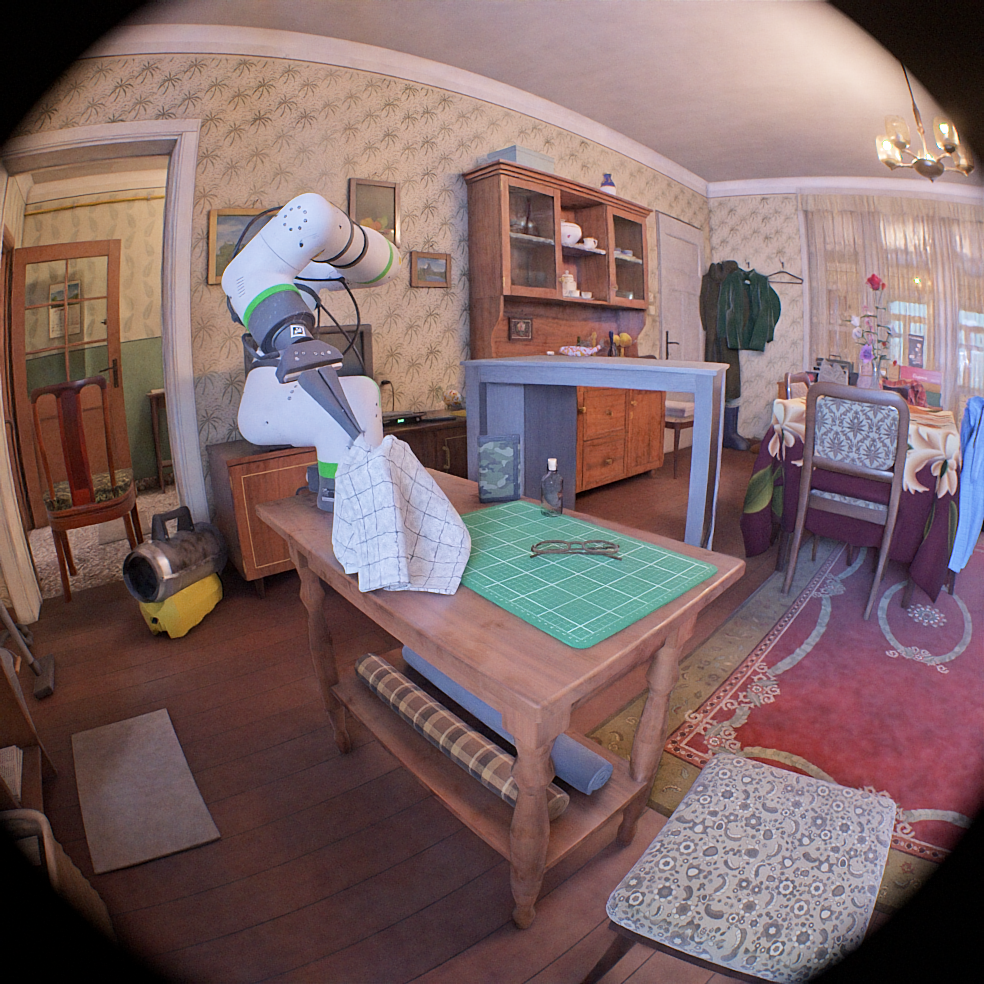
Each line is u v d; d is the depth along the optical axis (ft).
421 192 8.459
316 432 3.219
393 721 3.411
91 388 10.065
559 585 2.248
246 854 2.800
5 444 5.268
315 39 6.142
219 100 5.673
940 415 6.767
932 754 2.965
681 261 14.256
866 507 5.559
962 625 4.746
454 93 8.294
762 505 6.721
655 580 2.247
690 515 5.742
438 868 2.890
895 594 5.927
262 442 3.349
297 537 2.889
